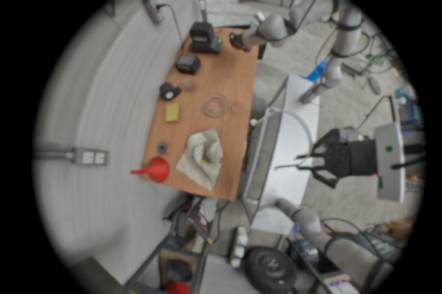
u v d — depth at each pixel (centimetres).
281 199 63.4
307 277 95.7
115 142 33.7
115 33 18.9
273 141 139.2
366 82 145.3
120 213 38.0
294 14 17.0
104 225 29.1
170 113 50.8
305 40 147.5
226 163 52.1
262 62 144.0
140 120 45.1
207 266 111.3
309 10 13.7
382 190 7.0
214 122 52.9
